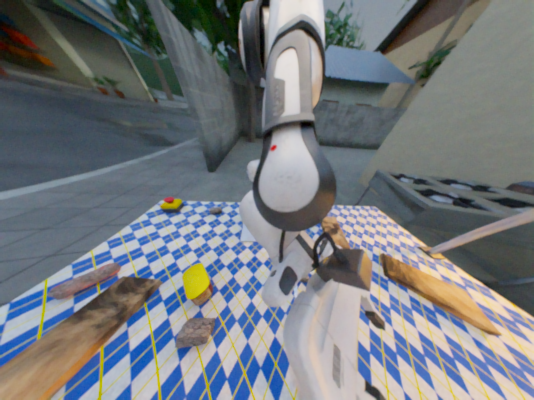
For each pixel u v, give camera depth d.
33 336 0.391
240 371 0.343
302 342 0.144
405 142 2.519
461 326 0.501
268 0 0.283
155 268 0.492
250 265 0.528
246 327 0.391
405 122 2.561
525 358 0.485
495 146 1.790
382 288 0.536
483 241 1.818
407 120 2.537
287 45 0.161
